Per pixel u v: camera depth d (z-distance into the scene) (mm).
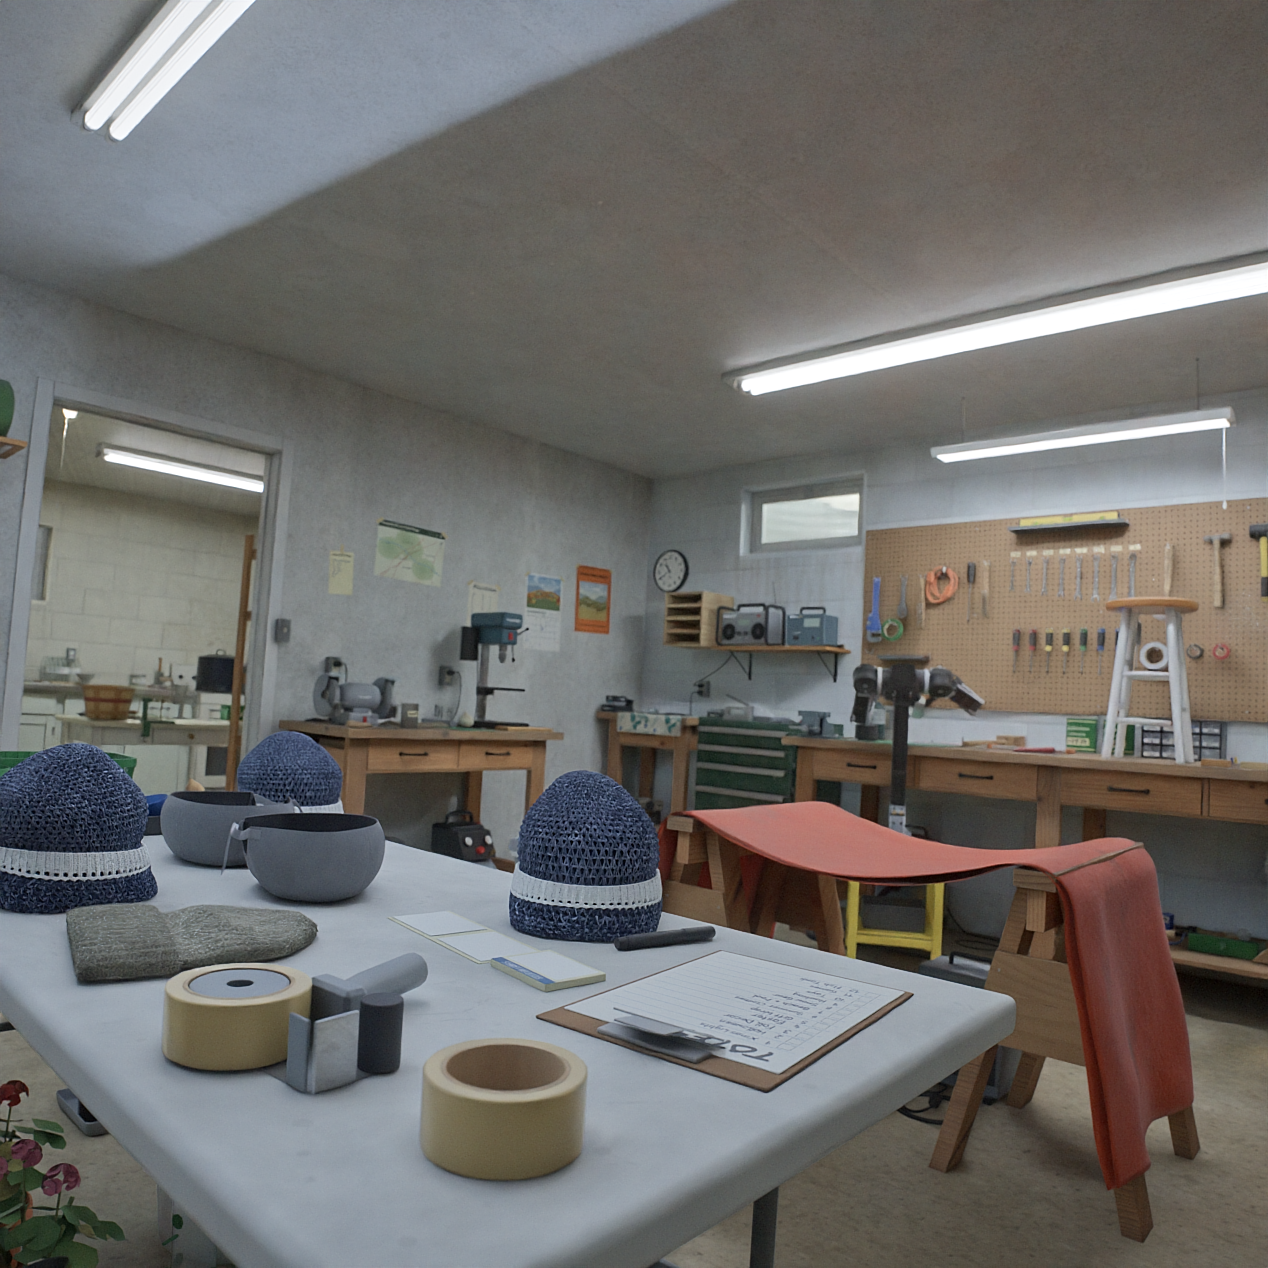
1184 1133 2102
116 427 5089
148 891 1129
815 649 4791
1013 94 2066
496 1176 524
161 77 2035
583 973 923
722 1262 1643
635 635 5896
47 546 6634
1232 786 3123
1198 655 3761
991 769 3704
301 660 4203
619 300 3343
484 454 4996
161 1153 548
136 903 1108
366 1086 642
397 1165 535
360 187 2644
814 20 1882
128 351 3632
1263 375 3600
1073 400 4070
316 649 4260
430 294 3369
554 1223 484
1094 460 4183
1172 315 3141
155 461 5717
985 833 4377
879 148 2321
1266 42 1811
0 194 2715
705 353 3811
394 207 2752
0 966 834
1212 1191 1935
